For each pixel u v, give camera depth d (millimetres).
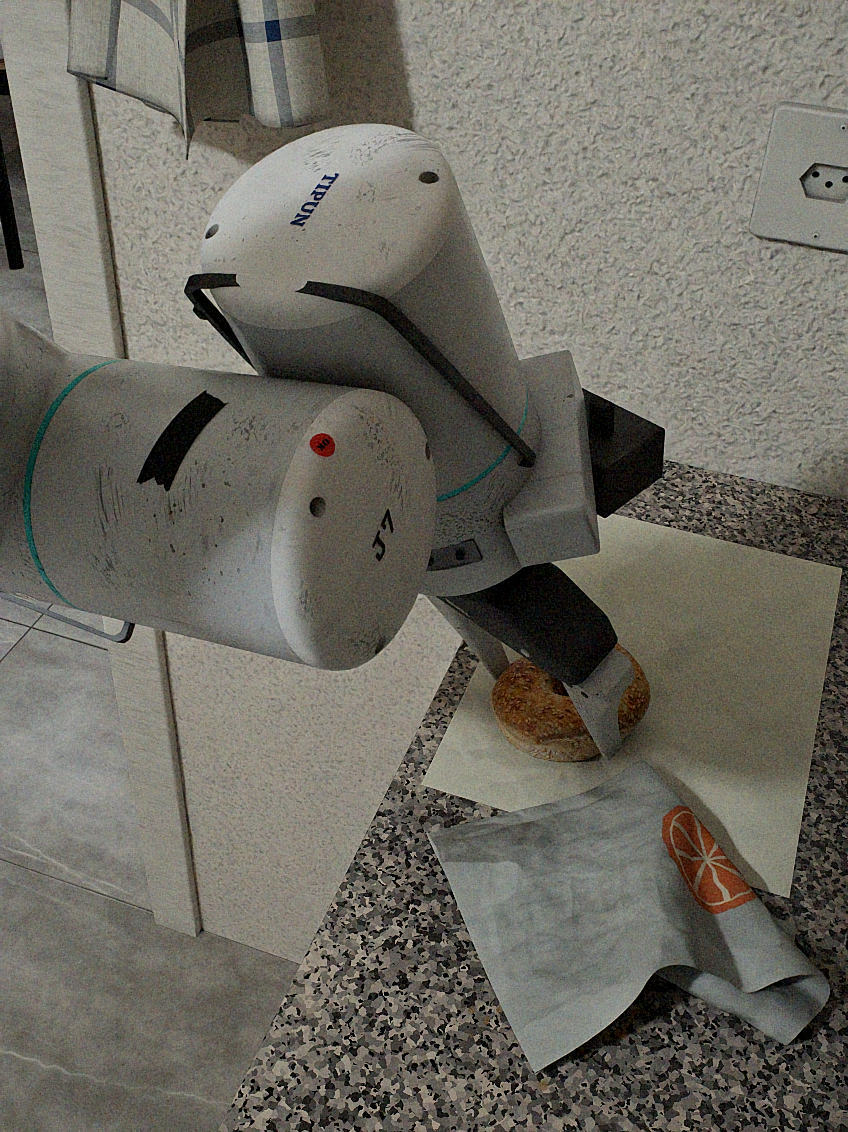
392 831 698
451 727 759
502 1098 582
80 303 1084
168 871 1595
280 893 1562
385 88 887
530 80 848
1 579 481
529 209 904
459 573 552
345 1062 593
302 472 398
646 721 768
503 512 529
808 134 799
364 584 430
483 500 520
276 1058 594
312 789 1411
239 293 436
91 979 1621
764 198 832
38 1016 1580
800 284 867
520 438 506
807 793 729
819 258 852
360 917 654
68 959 1642
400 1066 592
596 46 820
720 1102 584
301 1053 596
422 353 442
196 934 1669
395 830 698
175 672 1370
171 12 802
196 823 1534
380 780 1358
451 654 1204
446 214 432
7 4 936
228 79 862
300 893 1546
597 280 918
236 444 412
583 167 871
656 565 885
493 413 485
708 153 836
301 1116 573
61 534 443
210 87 867
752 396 931
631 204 875
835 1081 594
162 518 419
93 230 1032
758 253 865
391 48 869
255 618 415
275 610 408
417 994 621
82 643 2099
